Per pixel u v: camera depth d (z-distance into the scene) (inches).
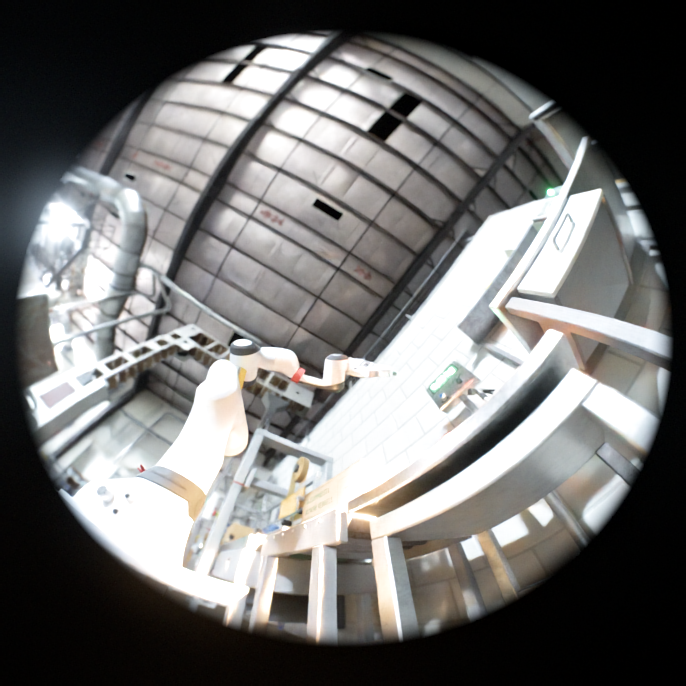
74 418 66.89
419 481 9.70
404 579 5.96
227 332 311.12
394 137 195.72
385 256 280.64
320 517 12.80
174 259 243.12
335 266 284.63
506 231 55.85
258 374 267.76
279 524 70.73
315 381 30.71
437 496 8.30
